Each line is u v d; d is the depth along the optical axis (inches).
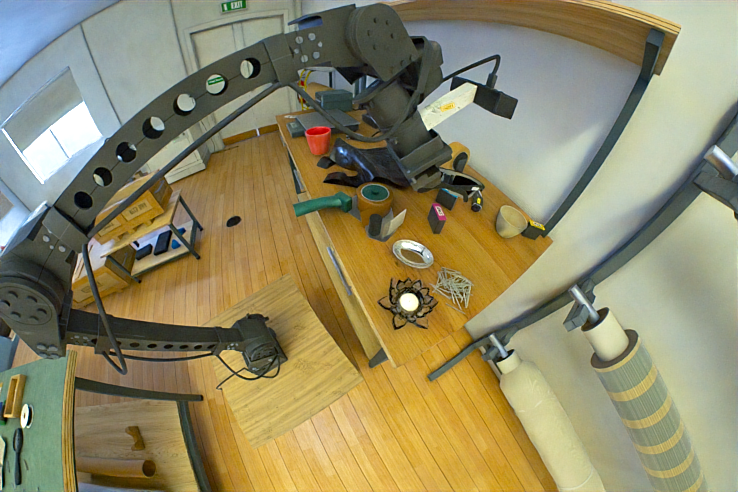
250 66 86.03
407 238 20.15
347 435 31.19
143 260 48.50
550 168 18.94
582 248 17.24
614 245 12.77
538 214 22.90
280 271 56.89
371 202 20.39
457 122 30.78
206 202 76.93
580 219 16.80
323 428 31.93
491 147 26.72
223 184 85.63
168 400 22.08
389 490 22.61
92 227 2.95
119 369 3.65
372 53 5.06
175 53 54.57
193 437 21.25
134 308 42.17
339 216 21.82
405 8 17.15
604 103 9.12
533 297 26.62
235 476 21.19
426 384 38.59
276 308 22.56
